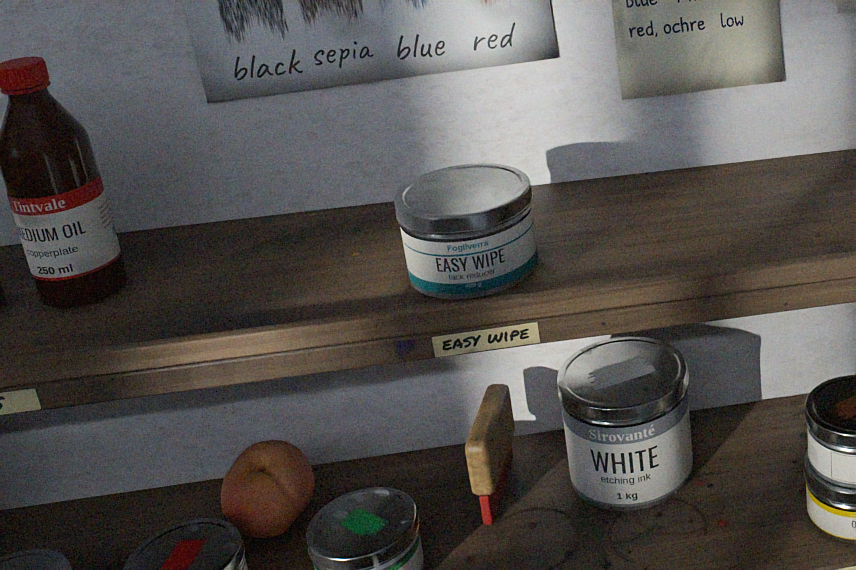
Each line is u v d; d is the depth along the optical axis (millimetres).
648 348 1070
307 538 927
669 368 1037
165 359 781
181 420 1075
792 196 993
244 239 970
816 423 947
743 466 1074
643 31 1014
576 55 1015
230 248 955
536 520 1018
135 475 1087
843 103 1075
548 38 1002
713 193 1008
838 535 969
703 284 831
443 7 977
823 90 1067
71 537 1029
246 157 997
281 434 1098
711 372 1155
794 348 1162
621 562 963
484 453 984
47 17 928
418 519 960
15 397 772
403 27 977
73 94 953
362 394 1097
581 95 1028
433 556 982
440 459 1108
